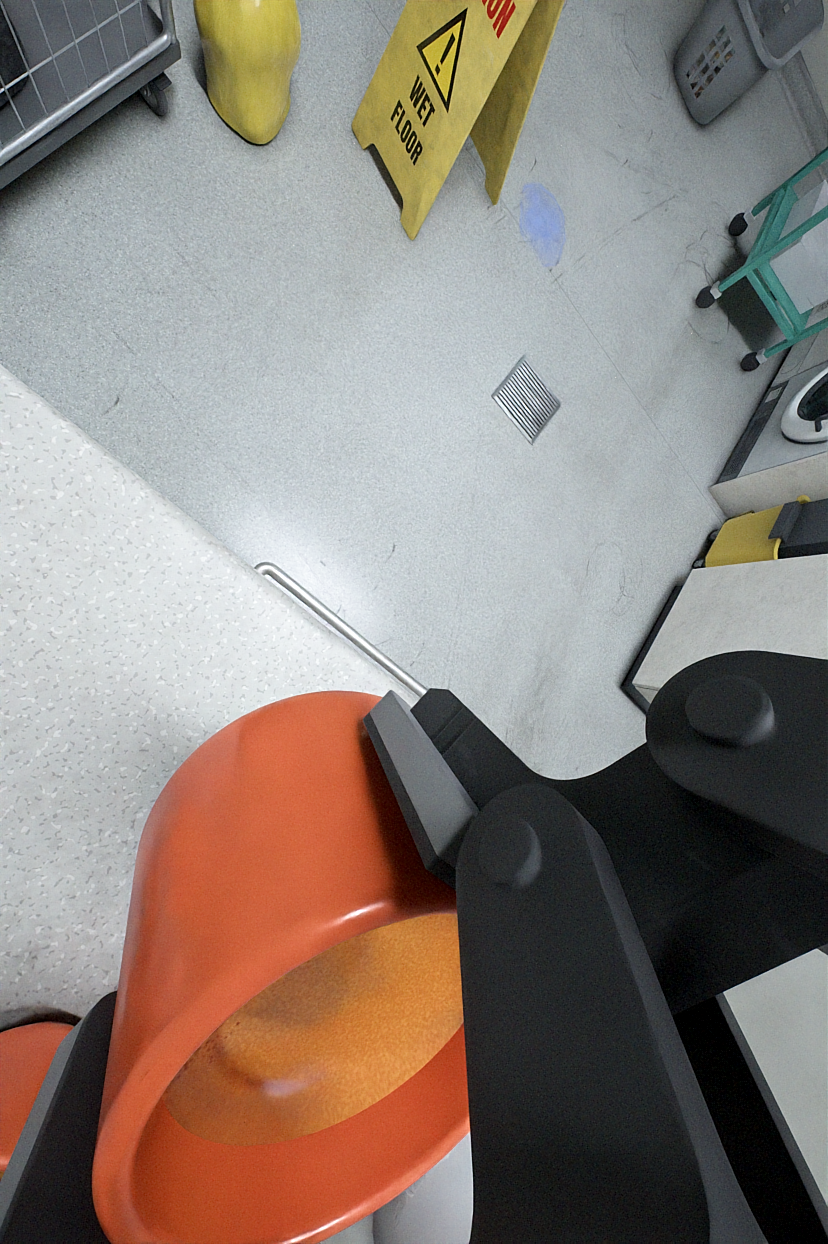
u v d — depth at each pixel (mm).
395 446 1196
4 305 853
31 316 871
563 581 1448
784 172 1966
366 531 1163
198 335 994
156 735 208
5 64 714
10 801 186
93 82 773
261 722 75
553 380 1423
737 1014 1191
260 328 1049
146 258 951
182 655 212
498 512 1338
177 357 977
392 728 62
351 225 1140
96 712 198
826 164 2059
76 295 900
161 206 962
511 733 1365
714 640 1304
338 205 1125
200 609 215
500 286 1335
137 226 944
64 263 892
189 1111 57
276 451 1067
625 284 1556
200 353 996
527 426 1379
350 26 1135
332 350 1122
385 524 1186
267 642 228
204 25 854
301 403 1090
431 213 1236
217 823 59
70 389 897
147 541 206
